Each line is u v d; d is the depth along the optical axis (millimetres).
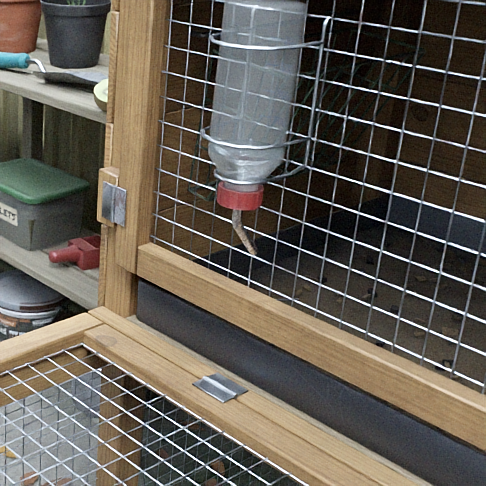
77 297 1594
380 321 978
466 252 1149
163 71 873
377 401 759
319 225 1154
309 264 1115
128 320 1002
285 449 780
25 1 1718
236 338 876
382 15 1165
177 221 1063
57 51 1644
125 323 992
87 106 1396
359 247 1168
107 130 958
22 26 1741
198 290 869
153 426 1666
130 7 859
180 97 999
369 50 1183
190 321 925
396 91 1179
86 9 1589
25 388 954
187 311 925
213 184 1076
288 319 785
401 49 1156
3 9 1720
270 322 803
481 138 1125
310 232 1147
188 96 1006
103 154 1909
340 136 1206
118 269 995
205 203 1084
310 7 1083
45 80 1541
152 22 842
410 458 744
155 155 902
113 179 937
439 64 1148
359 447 781
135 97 881
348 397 782
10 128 2184
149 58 855
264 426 812
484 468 691
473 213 1155
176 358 922
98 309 1023
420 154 1196
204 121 1035
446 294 1039
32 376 955
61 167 2050
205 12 979
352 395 778
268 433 802
